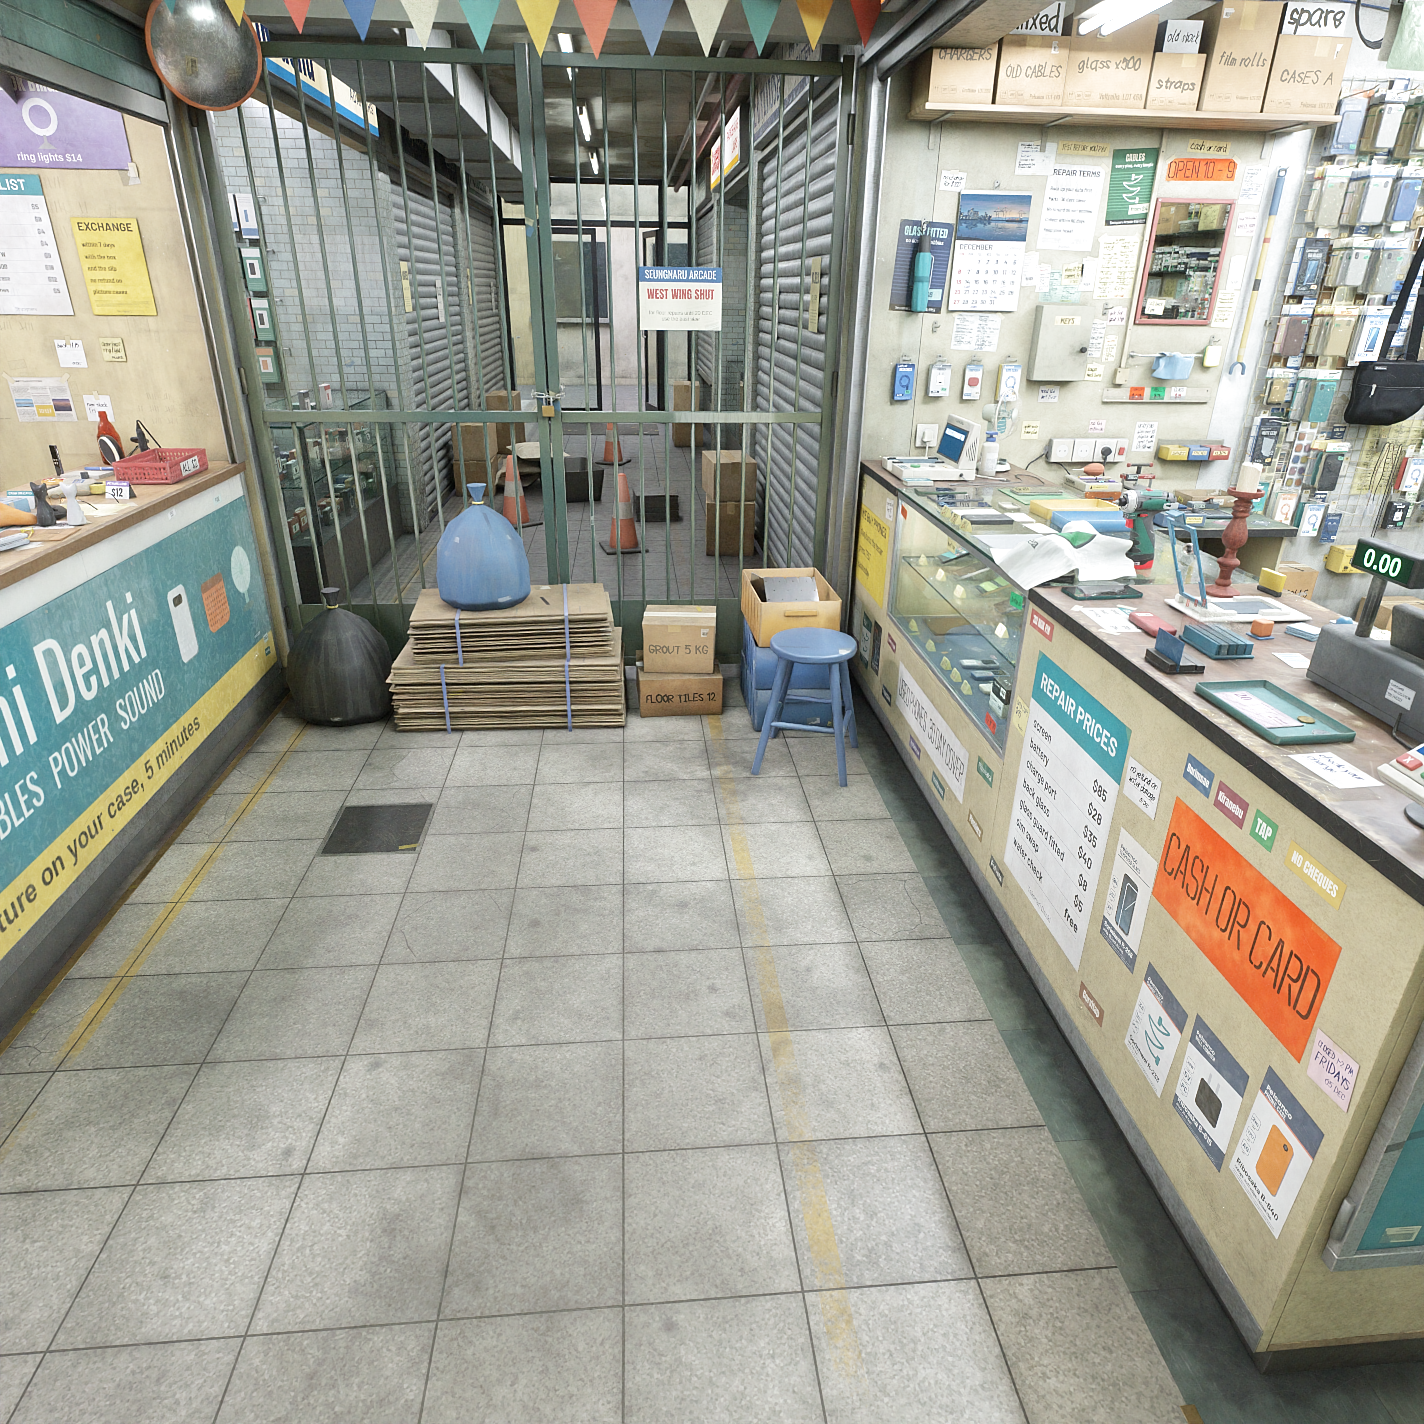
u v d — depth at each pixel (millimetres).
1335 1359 1449
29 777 2200
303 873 2646
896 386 3535
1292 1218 1314
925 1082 1978
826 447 3666
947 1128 1870
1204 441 3756
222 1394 1407
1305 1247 1305
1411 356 3592
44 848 2248
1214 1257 1494
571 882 2623
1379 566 1477
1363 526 3956
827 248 3856
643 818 2944
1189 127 3249
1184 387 3656
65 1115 1871
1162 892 1618
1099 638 1803
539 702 3480
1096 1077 1868
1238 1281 1438
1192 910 1532
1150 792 1646
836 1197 1725
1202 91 3061
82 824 2405
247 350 3341
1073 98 3037
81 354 3271
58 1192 1714
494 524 3328
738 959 2332
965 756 2569
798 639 3156
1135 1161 1805
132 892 2552
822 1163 1792
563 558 3760
